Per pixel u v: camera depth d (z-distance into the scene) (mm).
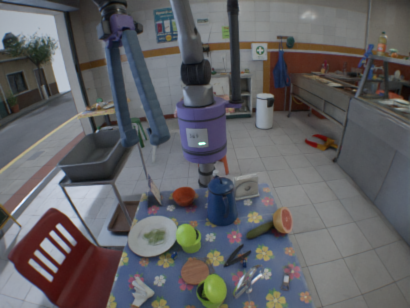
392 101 1846
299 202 1903
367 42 3515
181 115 1088
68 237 1627
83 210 1967
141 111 4287
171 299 562
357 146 1967
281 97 4239
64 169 1075
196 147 1141
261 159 2668
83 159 1354
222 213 806
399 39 3448
